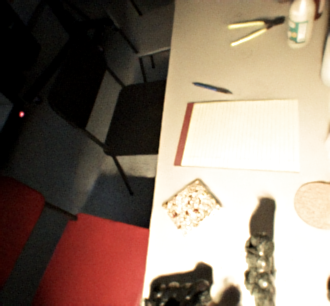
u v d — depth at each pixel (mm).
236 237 557
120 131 1236
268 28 841
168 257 580
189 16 1036
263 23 863
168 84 870
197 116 751
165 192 666
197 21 1002
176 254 578
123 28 2588
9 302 1453
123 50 2388
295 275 490
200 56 893
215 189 628
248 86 759
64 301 899
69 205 1670
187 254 571
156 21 1632
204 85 803
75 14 3094
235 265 530
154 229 624
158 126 1178
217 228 579
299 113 662
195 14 1030
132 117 1259
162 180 687
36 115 2288
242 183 615
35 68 2725
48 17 3294
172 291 508
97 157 1808
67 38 2846
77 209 1634
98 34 2381
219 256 548
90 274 920
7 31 2476
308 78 709
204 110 754
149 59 2197
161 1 2628
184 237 592
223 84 794
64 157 1909
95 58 1181
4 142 2020
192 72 864
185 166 685
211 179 645
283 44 801
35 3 3555
